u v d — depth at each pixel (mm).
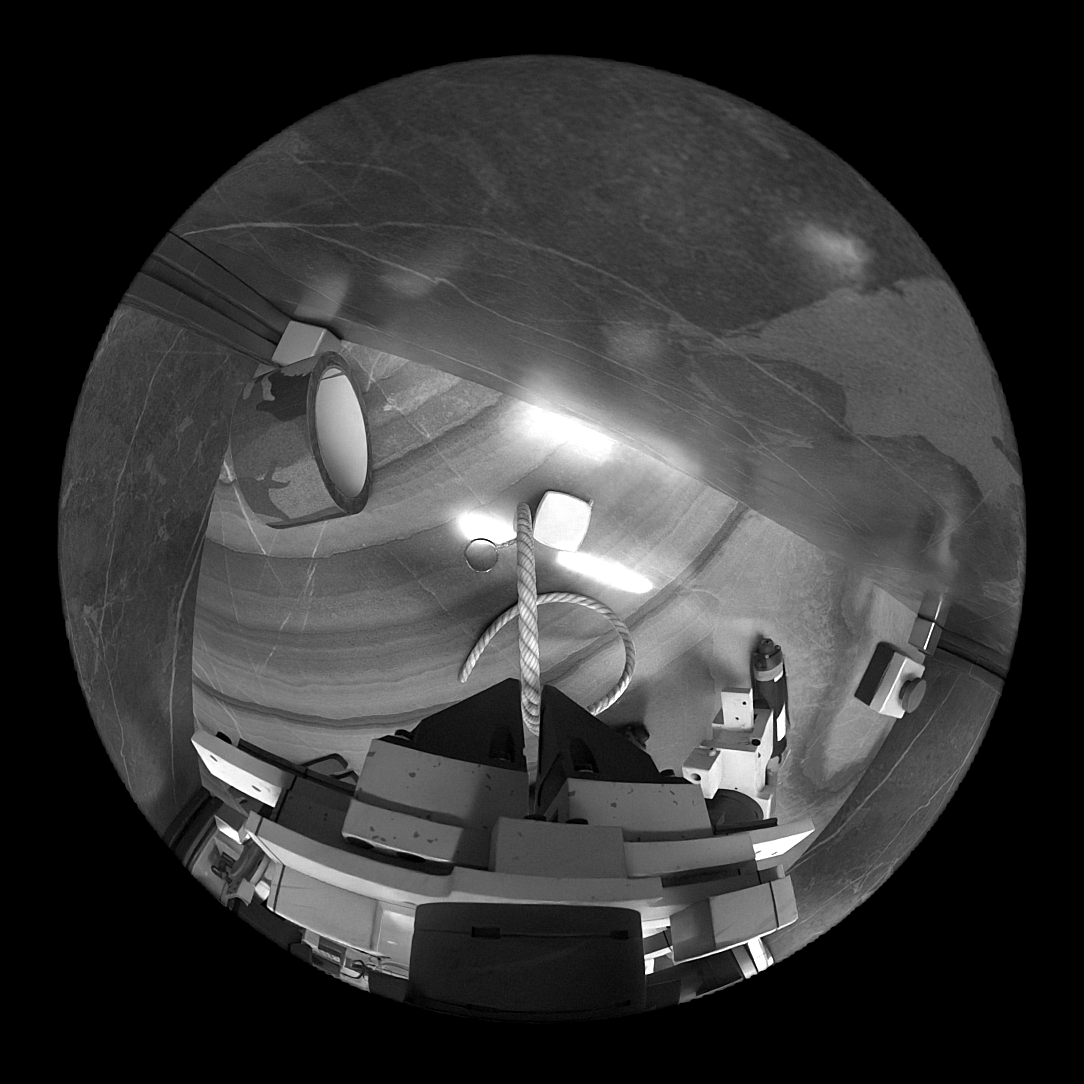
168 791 231
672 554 327
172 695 270
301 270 150
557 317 140
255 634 312
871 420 97
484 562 318
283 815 70
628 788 101
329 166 63
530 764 340
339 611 315
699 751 237
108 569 162
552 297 125
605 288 106
